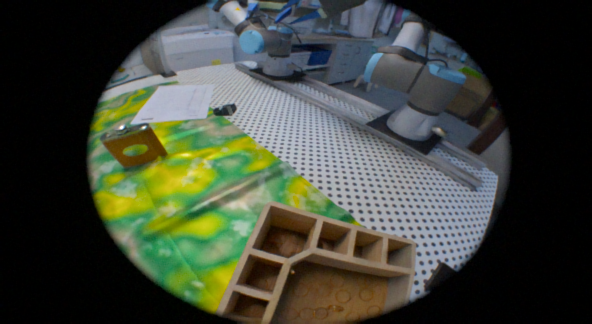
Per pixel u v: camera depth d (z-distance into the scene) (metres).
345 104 0.647
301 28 1.811
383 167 0.412
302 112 0.569
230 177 0.345
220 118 0.496
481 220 0.317
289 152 0.418
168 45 1.031
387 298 0.201
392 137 0.456
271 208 0.218
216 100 0.576
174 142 0.403
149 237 0.235
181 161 0.361
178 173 0.337
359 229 0.213
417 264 0.249
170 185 0.314
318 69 2.625
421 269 0.243
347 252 0.193
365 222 0.301
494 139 1.026
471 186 0.378
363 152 0.446
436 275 0.224
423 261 0.253
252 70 0.743
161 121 0.461
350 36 2.607
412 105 0.422
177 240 0.243
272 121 0.511
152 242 0.233
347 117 0.548
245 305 0.187
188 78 0.712
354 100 0.627
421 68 0.362
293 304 0.195
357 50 2.566
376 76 0.412
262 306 0.189
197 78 0.717
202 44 1.178
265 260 0.191
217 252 0.240
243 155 0.394
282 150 0.421
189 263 0.222
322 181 0.362
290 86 0.652
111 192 0.282
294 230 0.269
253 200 0.312
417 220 0.312
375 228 0.294
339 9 0.267
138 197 0.286
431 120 0.416
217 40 1.224
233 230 0.268
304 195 0.331
